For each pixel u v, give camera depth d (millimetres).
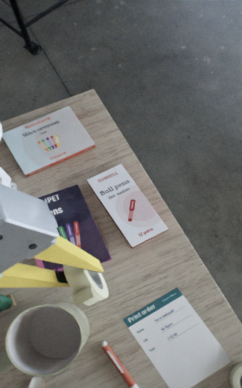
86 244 625
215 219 1628
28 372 465
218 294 614
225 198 1661
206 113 1807
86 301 356
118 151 700
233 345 588
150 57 1915
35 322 594
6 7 2014
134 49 1931
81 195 654
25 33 1733
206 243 1591
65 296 610
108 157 696
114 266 628
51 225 264
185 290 616
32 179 679
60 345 583
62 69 1883
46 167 679
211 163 1718
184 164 1715
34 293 611
